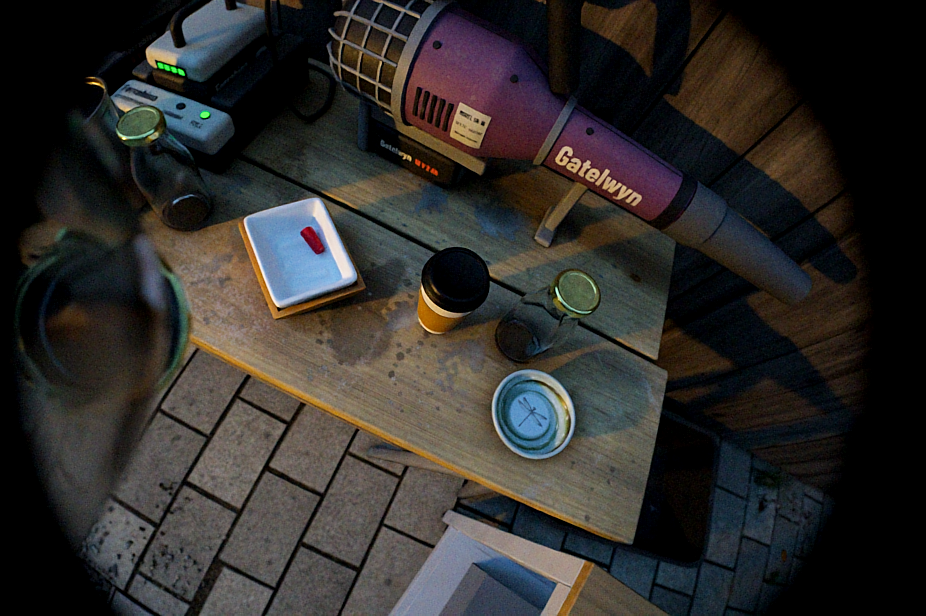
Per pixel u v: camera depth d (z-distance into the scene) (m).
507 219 0.519
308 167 0.482
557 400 0.425
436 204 0.503
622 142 0.374
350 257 0.408
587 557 0.996
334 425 0.982
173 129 0.397
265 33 0.450
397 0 0.338
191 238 0.415
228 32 0.396
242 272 0.414
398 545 0.912
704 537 0.906
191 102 0.408
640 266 0.543
